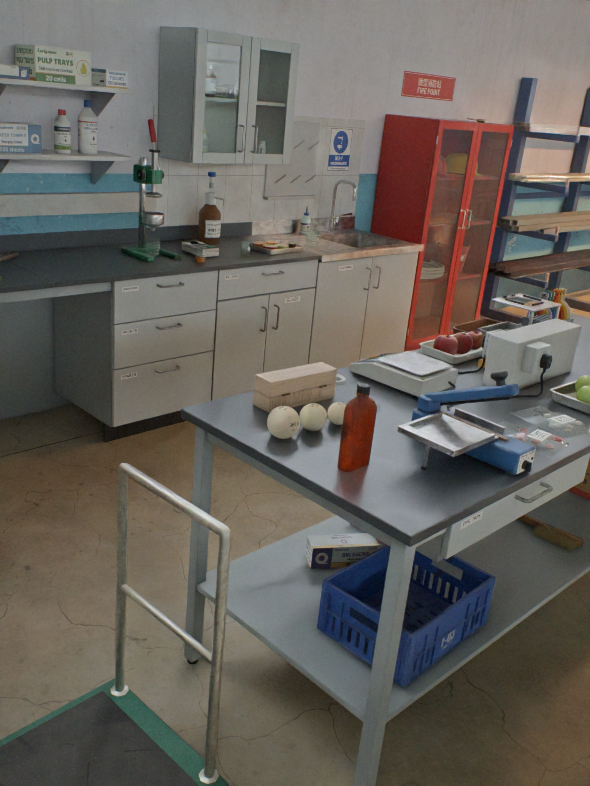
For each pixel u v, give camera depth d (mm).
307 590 2317
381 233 5425
